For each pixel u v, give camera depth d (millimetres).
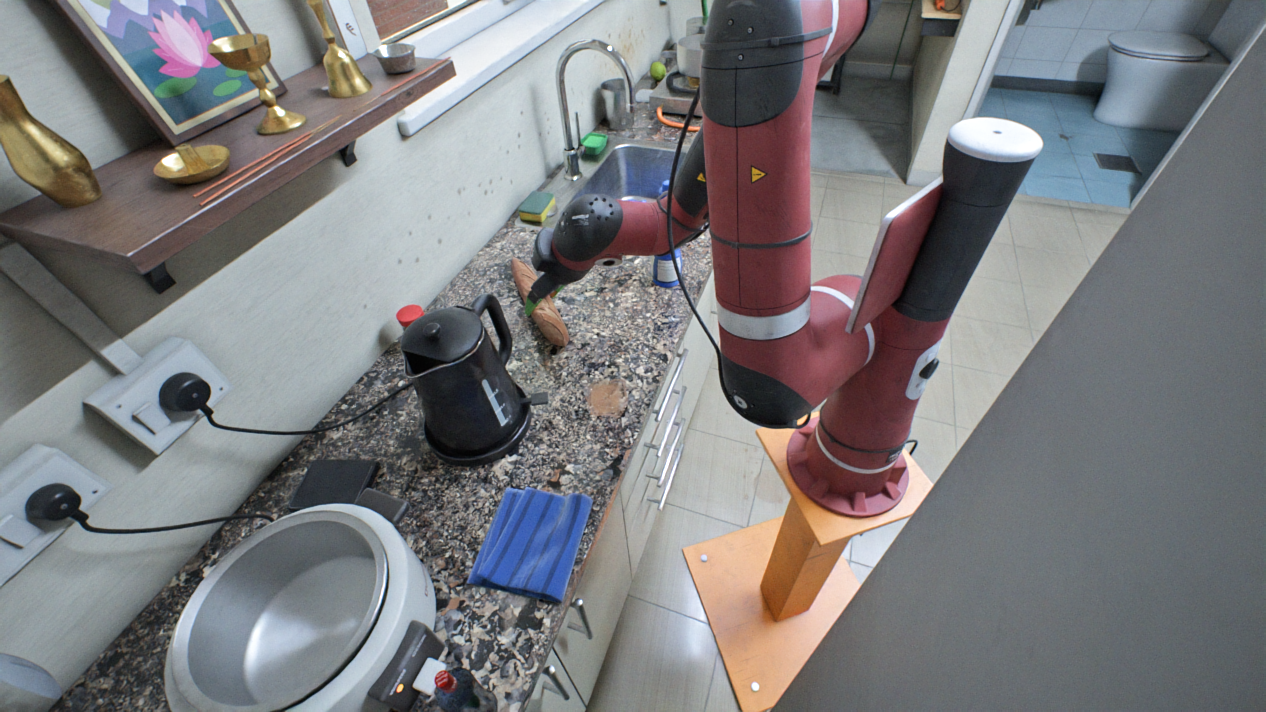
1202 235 208
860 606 602
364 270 964
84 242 473
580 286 1172
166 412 670
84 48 549
